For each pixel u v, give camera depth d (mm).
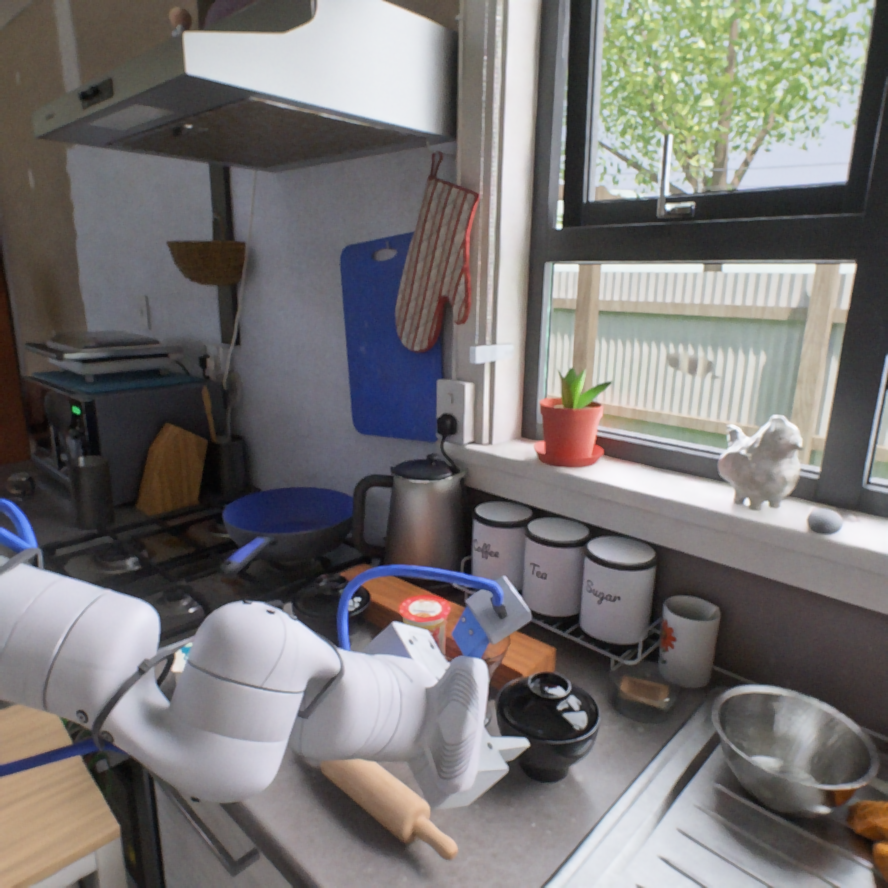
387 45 971
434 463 1168
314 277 1481
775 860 643
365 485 1152
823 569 801
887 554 744
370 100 967
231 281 1665
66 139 1174
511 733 703
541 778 730
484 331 1138
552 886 603
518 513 1094
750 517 848
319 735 407
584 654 981
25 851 743
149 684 377
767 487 844
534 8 1056
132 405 1612
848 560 771
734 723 779
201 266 1615
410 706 457
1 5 2598
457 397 1166
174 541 1475
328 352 1493
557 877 612
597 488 995
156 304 2086
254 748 343
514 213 1115
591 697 757
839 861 643
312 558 1288
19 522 407
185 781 332
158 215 1968
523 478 1106
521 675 858
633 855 644
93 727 337
